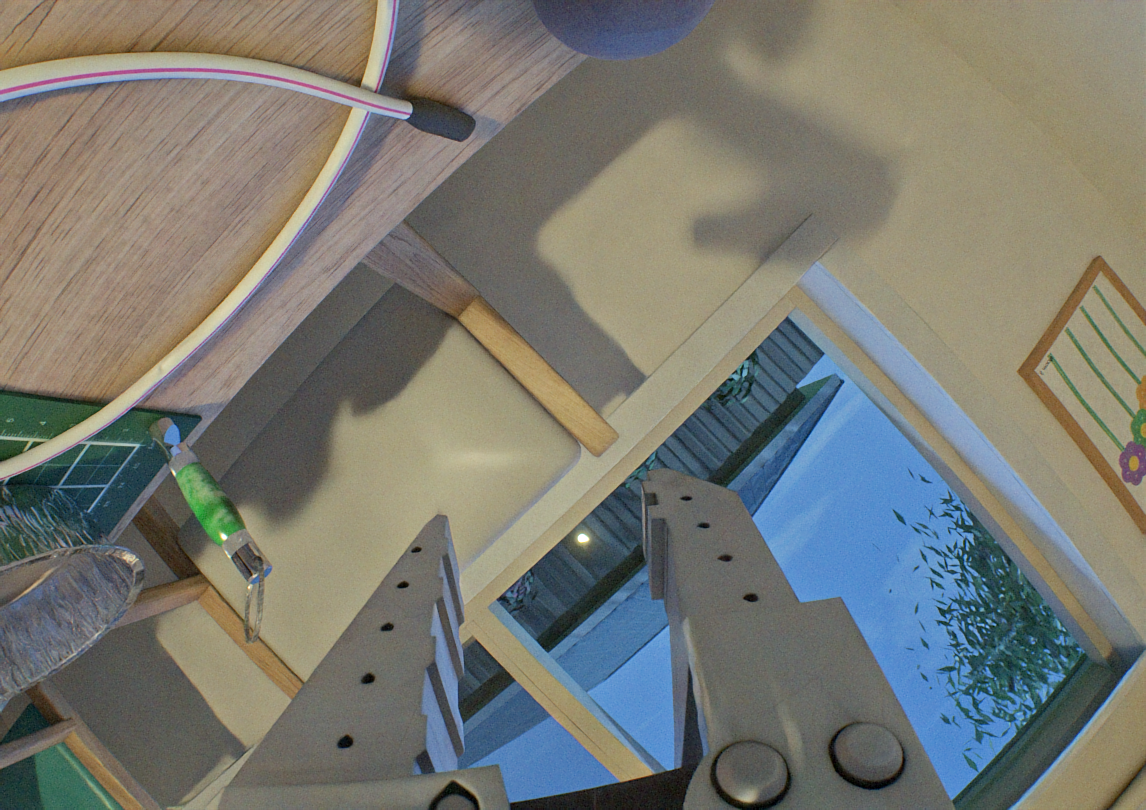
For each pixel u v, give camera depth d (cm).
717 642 5.2
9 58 7.7
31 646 18.6
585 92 104.0
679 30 15.2
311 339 104.1
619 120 102.5
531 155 103.5
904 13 98.9
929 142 95.1
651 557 9.6
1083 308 86.4
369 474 61.0
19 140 9.1
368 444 61.0
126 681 100.6
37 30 7.8
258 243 17.9
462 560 61.8
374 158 19.1
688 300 96.8
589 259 99.7
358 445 61.1
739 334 93.4
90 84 9.6
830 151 97.1
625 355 96.9
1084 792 73.0
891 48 98.3
